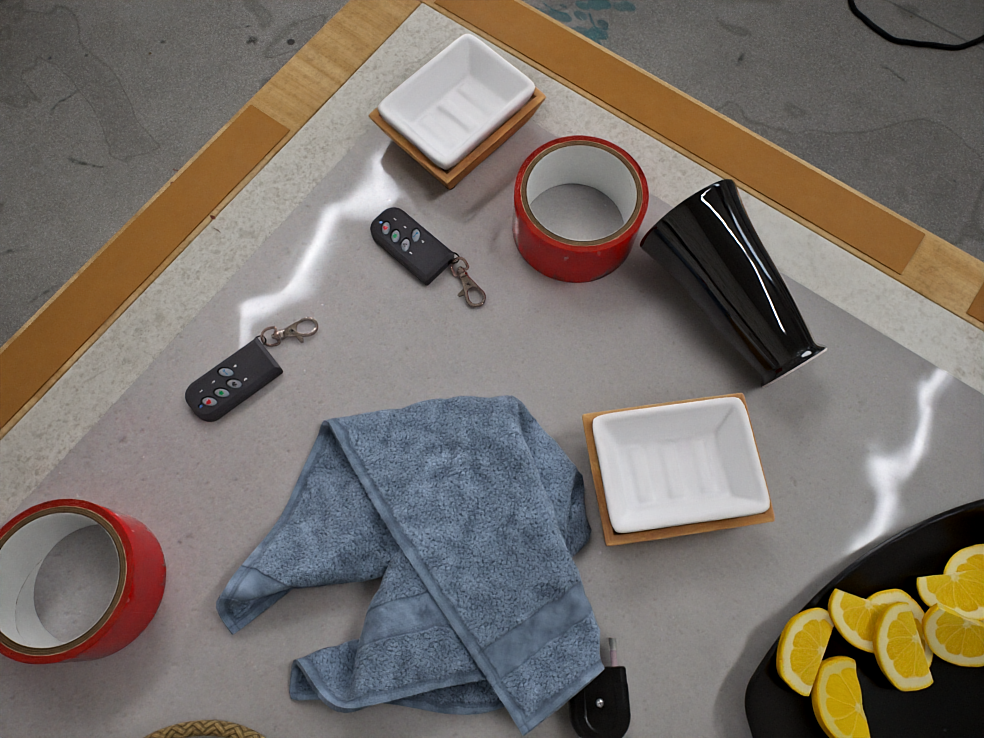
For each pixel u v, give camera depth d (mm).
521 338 625
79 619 554
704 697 536
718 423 568
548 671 517
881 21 1863
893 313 633
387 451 570
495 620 522
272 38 1852
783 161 680
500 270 645
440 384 612
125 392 611
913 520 576
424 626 515
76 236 1675
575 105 702
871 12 1872
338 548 540
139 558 523
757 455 542
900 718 522
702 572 564
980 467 589
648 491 558
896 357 619
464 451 553
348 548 541
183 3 1888
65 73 1819
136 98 1795
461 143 661
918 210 1689
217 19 1871
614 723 515
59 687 539
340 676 528
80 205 1700
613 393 609
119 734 529
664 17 1869
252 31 1859
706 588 560
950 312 633
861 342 623
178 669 543
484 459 547
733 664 543
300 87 709
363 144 687
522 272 645
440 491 545
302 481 582
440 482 549
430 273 632
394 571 530
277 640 549
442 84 671
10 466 593
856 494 582
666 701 535
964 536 559
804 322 571
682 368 616
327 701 506
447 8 738
